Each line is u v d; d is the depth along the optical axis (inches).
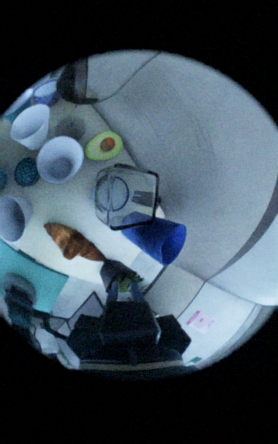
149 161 9.99
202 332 31.23
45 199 6.57
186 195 10.65
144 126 6.47
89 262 10.86
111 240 12.21
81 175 8.18
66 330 22.99
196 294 60.30
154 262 79.42
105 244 11.78
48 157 4.74
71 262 9.34
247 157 3.07
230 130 2.73
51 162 5.78
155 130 6.33
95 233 10.62
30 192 5.45
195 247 21.14
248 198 4.93
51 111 3.59
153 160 9.52
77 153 5.42
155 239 7.47
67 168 7.05
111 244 12.35
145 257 68.78
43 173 4.17
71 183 7.80
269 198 2.98
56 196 7.20
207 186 7.67
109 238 11.95
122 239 13.29
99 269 12.02
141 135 7.52
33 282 6.75
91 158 7.55
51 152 4.64
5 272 3.60
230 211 7.47
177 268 85.37
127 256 14.73
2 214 2.76
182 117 4.16
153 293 80.16
